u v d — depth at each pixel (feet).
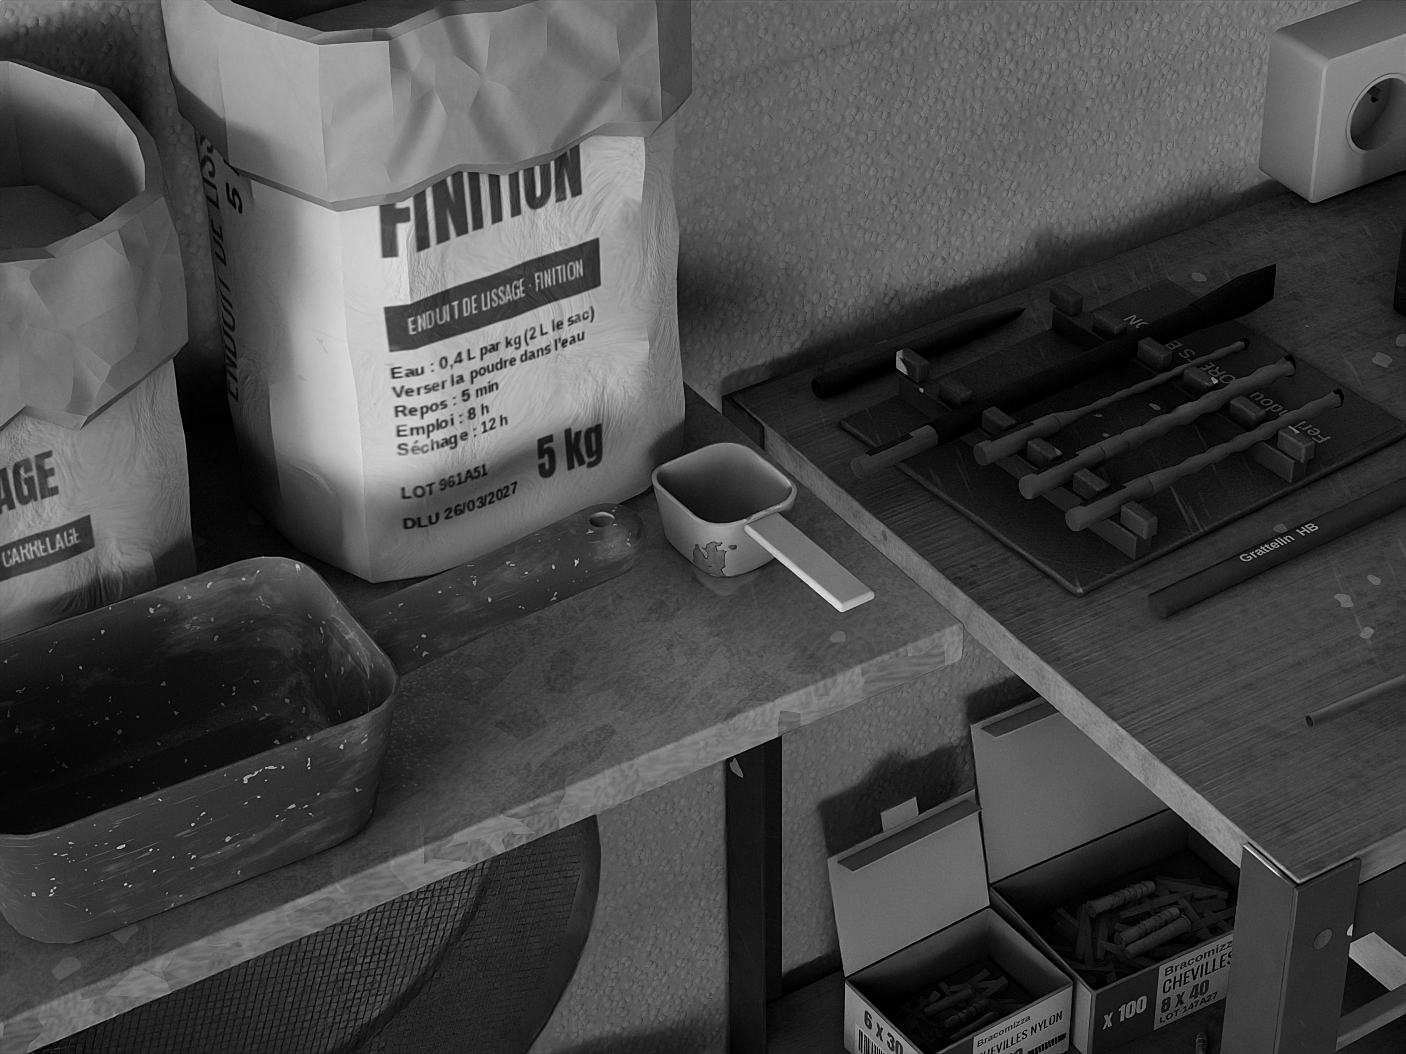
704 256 4.848
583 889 4.998
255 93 3.764
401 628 3.789
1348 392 4.897
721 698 3.974
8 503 3.738
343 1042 5.270
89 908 3.597
